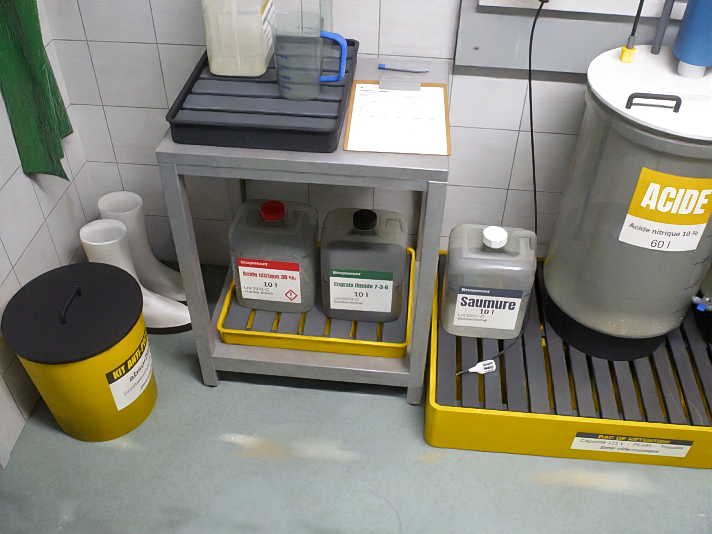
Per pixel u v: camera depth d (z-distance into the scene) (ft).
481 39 5.670
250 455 6.028
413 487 5.819
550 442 5.894
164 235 7.625
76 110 6.649
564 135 6.311
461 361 6.140
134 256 6.975
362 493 5.772
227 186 7.089
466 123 6.334
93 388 5.547
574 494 5.779
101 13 5.956
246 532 5.498
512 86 6.043
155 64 6.241
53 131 5.548
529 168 6.585
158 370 6.712
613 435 5.743
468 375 6.016
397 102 5.328
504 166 6.599
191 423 6.264
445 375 6.013
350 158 4.766
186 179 7.080
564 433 5.790
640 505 5.702
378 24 5.792
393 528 5.543
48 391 5.578
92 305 5.628
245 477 5.867
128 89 6.441
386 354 6.234
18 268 5.925
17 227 5.859
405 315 6.461
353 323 6.562
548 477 5.899
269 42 5.351
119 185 7.218
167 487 5.781
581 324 6.056
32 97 5.463
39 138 5.727
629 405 5.784
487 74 5.993
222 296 6.828
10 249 5.777
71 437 6.124
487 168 6.634
